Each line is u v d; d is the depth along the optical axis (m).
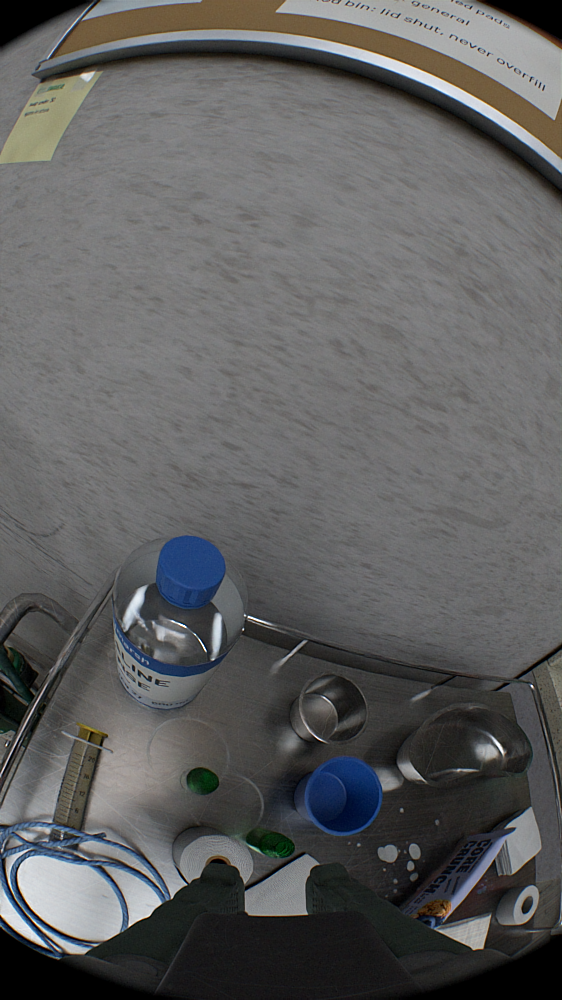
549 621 0.309
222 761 0.185
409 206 0.130
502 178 0.101
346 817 0.159
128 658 0.148
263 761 0.196
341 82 0.079
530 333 0.157
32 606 0.195
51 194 0.129
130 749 0.164
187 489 0.265
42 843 0.062
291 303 0.177
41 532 0.341
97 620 0.237
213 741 0.197
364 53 0.053
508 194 0.107
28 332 0.199
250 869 0.092
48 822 0.084
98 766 0.141
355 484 0.240
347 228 0.146
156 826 0.121
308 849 0.135
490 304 0.154
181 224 0.152
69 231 0.151
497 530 0.244
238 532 0.283
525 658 0.362
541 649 0.347
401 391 0.198
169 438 0.241
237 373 0.207
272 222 0.149
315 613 0.333
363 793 0.175
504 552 0.256
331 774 0.200
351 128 0.103
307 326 0.184
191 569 0.138
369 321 0.177
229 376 0.208
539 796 0.200
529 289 0.141
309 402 0.211
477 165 0.101
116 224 0.151
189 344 0.199
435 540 0.259
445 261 0.146
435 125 0.090
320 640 0.269
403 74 0.060
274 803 0.167
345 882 0.056
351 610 0.323
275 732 0.222
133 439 0.245
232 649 0.276
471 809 0.179
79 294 0.181
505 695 0.334
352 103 0.090
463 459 0.216
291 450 0.233
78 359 0.211
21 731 0.106
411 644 0.350
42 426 0.251
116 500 0.285
